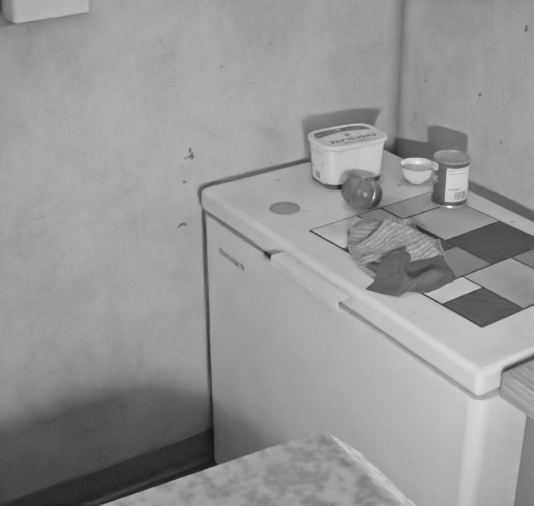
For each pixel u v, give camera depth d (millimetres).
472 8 2498
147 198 2514
